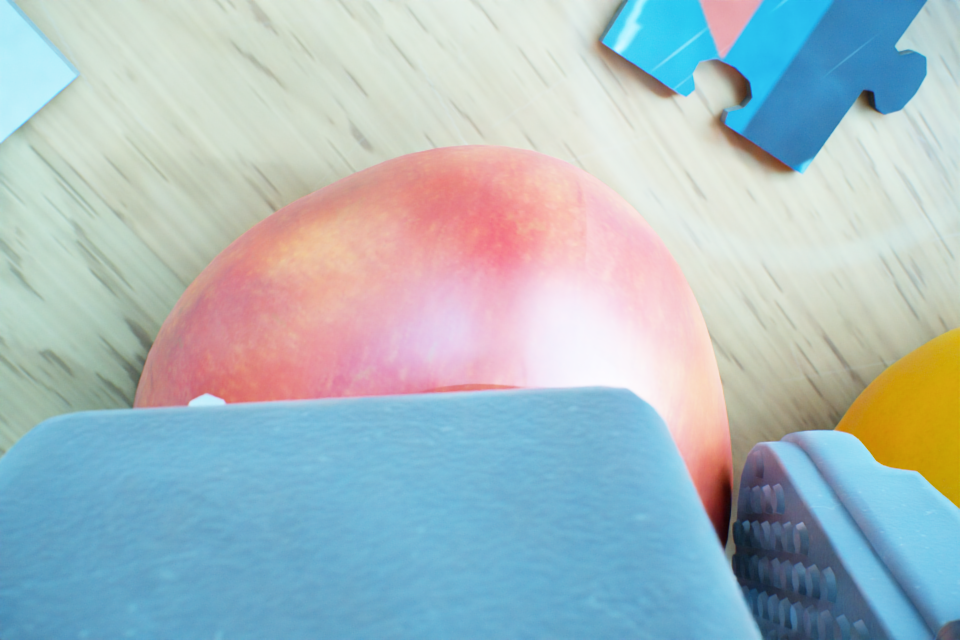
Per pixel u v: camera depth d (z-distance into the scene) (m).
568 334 0.110
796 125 0.161
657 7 0.152
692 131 0.162
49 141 0.152
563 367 0.109
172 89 0.151
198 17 0.148
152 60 0.150
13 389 0.164
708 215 0.167
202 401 0.059
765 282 0.172
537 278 0.112
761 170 0.165
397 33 0.152
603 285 0.114
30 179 0.153
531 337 0.109
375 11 0.151
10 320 0.160
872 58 0.158
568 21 0.154
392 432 0.050
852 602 0.093
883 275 0.174
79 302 0.160
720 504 0.126
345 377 0.109
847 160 0.166
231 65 0.151
